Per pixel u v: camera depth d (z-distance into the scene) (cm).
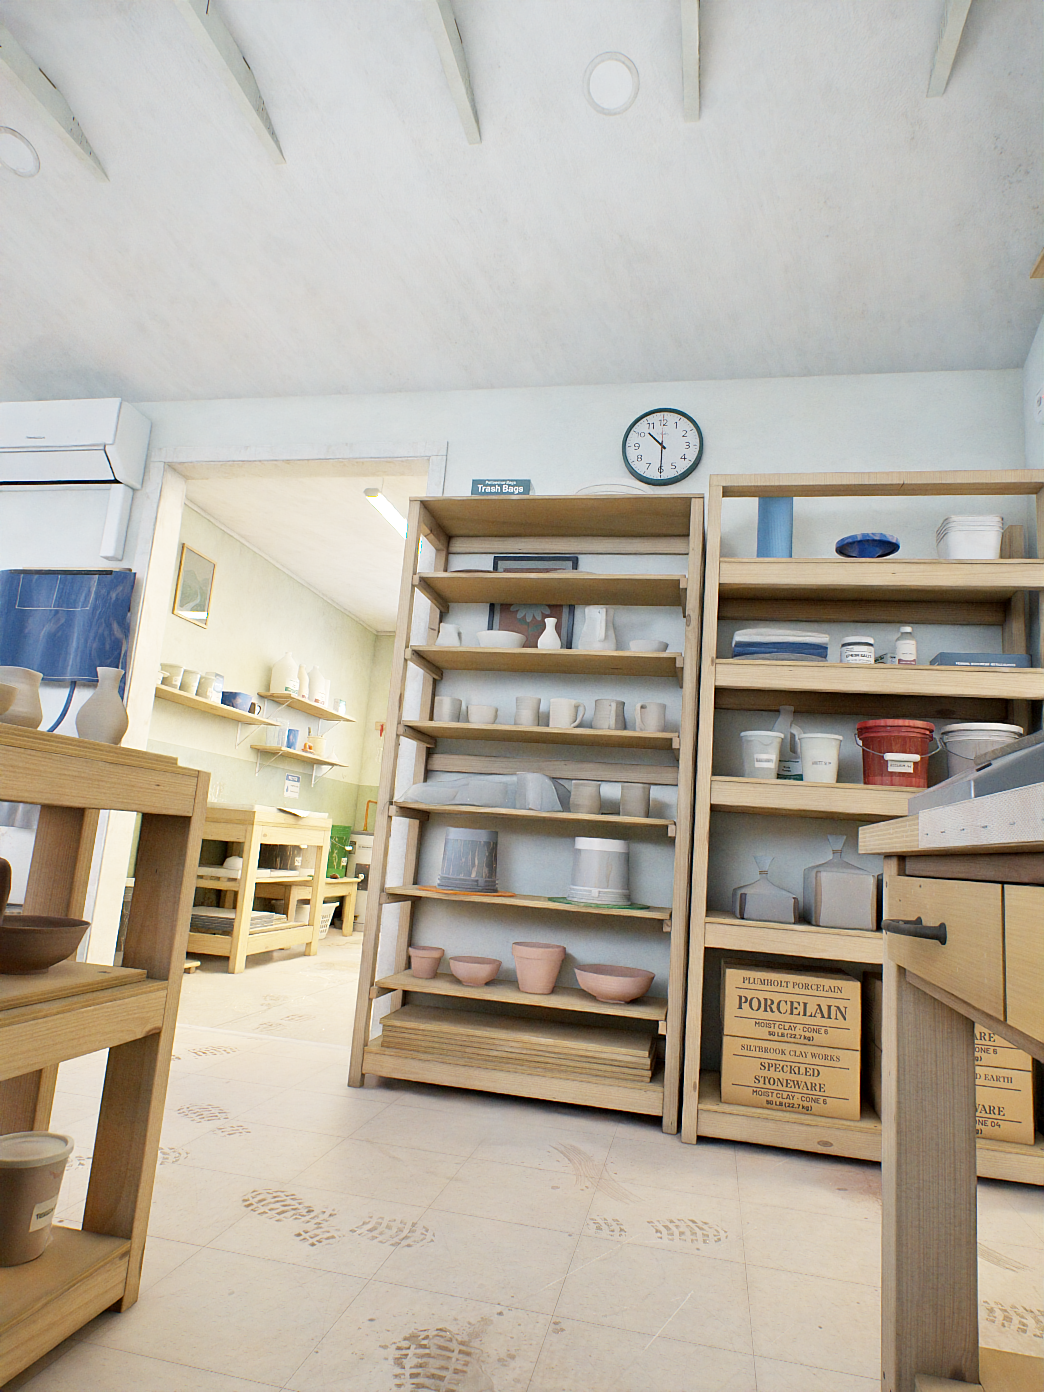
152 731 452.5
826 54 217.4
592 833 282.3
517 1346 126.4
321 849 510.9
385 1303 135.2
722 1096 226.6
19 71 238.0
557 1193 183.8
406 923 284.9
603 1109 246.7
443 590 289.8
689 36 210.6
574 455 308.4
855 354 286.4
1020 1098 212.7
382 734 724.6
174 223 283.0
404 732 267.1
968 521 247.1
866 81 221.0
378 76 236.9
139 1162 130.4
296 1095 237.2
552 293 284.0
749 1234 171.0
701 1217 177.3
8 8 236.3
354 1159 194.0
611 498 266.0
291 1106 227.5
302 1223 160.5
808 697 271.9
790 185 244.9
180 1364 116.1
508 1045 244.9
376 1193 176.5
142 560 336.3
